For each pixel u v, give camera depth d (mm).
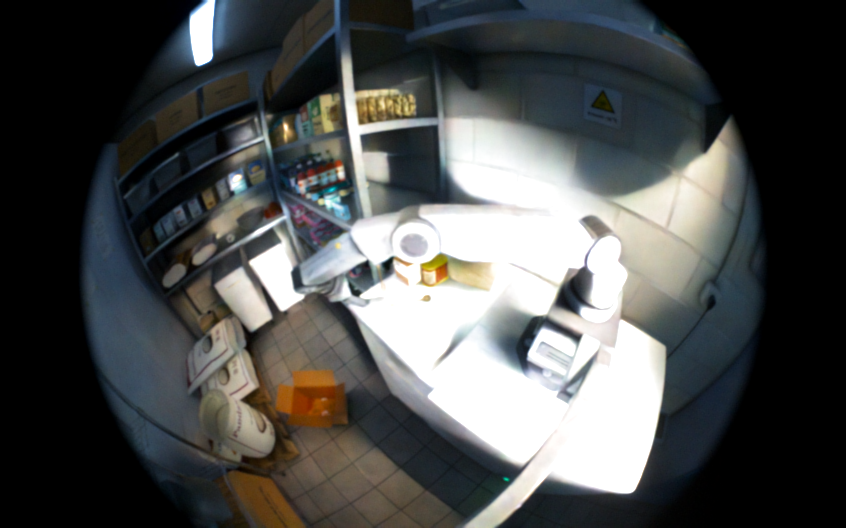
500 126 686
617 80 287
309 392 1158
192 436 493
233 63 800
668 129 243
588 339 309
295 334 1656
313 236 1570
